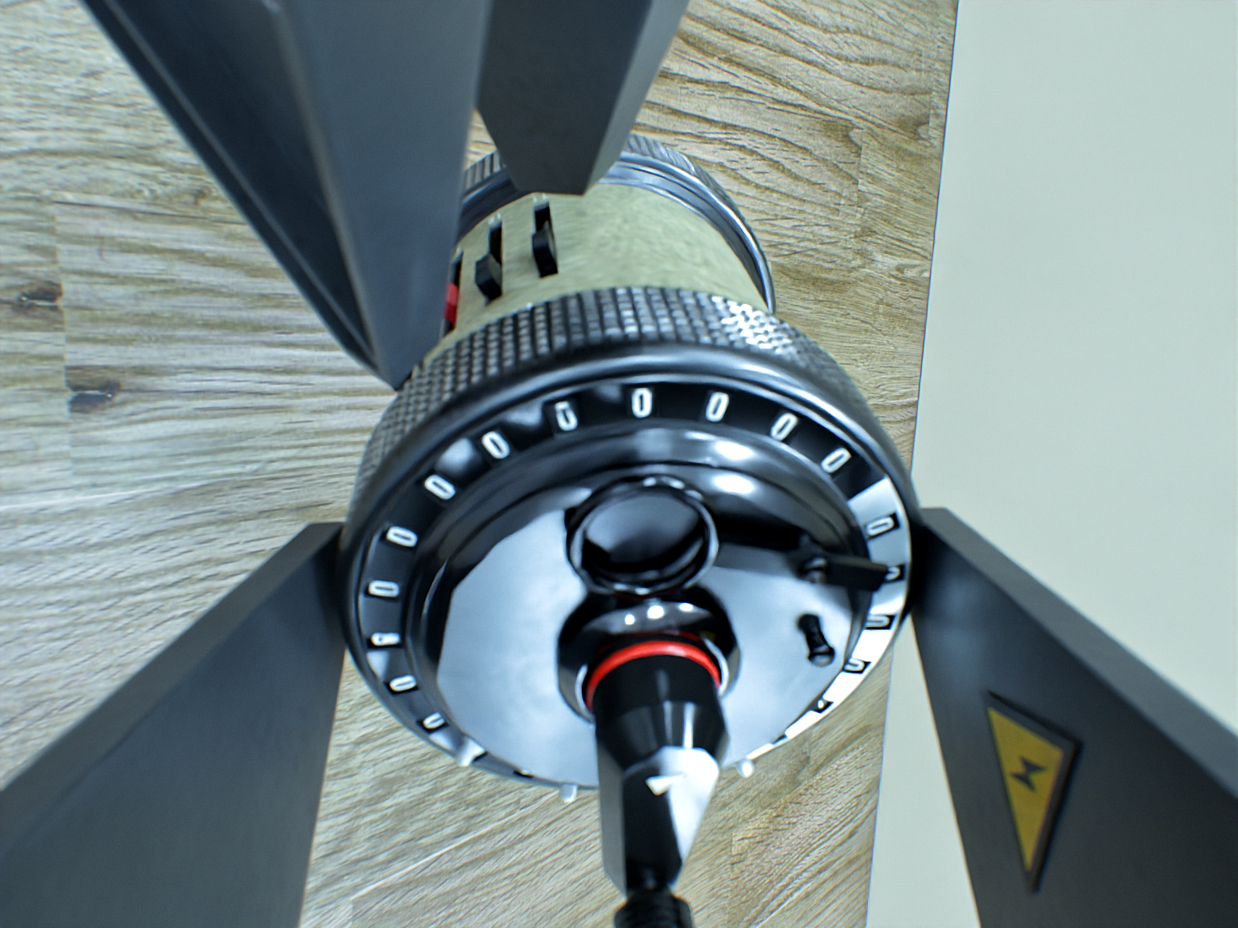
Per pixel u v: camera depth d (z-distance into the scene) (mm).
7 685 208
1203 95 417
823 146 418
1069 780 67
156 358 221
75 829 53
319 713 94
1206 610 436
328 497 260
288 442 249
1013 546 498
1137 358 447
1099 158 450
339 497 263
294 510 253
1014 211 481
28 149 196
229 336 233
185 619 235
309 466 254
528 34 78
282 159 65
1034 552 491
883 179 463
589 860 372
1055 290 470
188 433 229
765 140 386
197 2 56
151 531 226
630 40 71
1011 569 84
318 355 251
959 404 512
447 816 312
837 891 550
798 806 497
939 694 95
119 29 64
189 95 59
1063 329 469
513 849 338
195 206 222
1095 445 464
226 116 61
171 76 58
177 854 64
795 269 417
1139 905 58
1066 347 469
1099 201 452
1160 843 56
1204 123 418
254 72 59
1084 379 465
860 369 475
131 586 224
